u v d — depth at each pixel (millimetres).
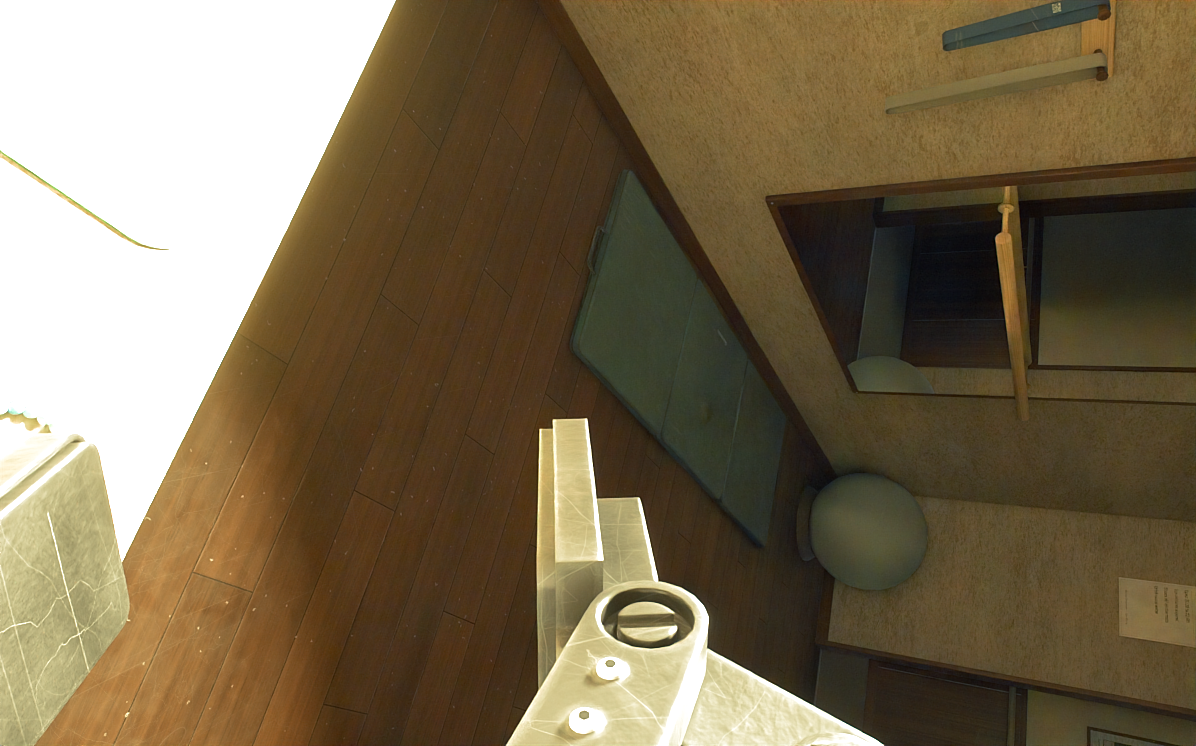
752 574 3458
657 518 2669
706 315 2912
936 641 4054
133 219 369
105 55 358
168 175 383
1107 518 3996
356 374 1546
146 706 1214
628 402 2414
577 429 118
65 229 347
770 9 1905
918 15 1828
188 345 394
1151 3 1677
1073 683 3745
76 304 351
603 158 2339
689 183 2527
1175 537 3843
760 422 3423
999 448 3653
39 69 336
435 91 1730
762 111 2189
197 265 398
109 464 364
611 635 83
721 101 2193
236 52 413
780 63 2035
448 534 1777
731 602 3248
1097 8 1660
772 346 3327
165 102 382
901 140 2165
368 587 1582
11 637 100
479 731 1883
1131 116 1929
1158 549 3849
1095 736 4684
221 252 408
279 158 437
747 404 3287
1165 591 3759
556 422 121
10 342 330
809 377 3492
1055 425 3340
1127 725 4664
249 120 419
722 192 2527
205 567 1291
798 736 76
